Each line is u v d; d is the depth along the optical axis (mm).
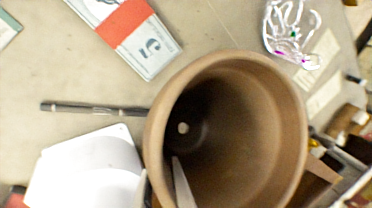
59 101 232
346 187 1228
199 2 235
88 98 244
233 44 284
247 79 128
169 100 83
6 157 240
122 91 257
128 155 261
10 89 204
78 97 239
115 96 257
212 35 265
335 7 325
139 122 292
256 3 264
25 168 258
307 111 457
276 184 123
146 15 210
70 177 205
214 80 132
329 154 1771
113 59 232
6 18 171
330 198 1270
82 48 213
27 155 250
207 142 190
